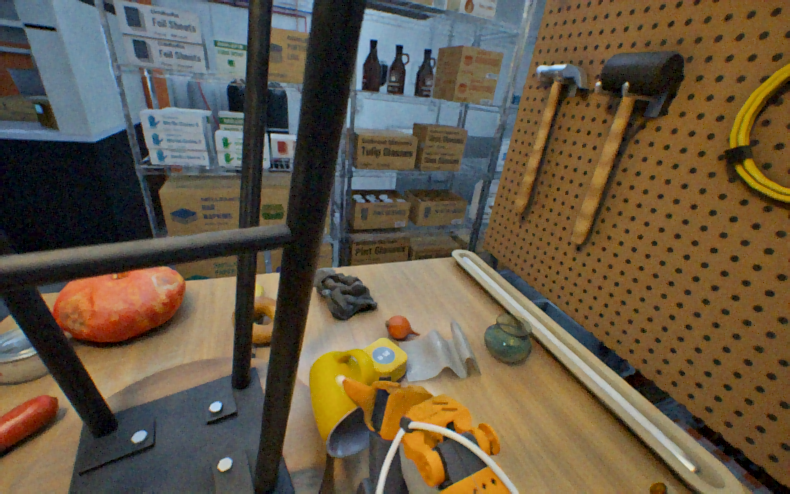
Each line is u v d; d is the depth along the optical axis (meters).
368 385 0.360
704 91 0.479
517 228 0.860
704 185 0.486
